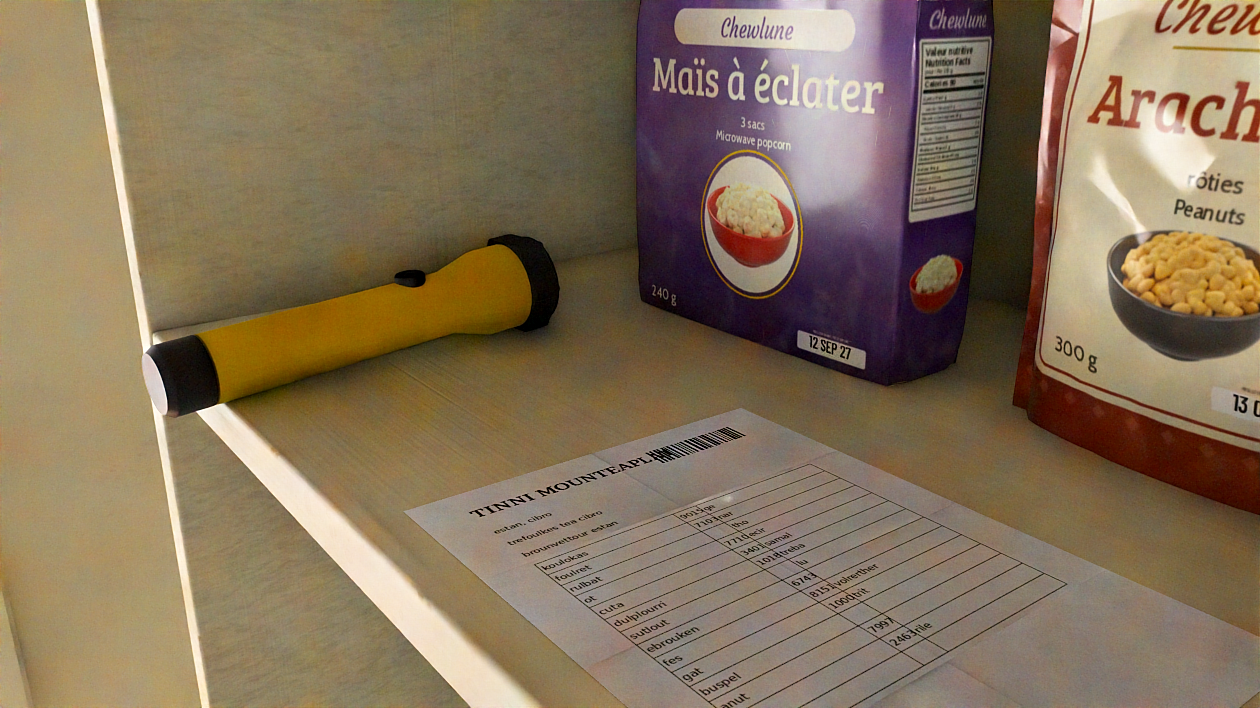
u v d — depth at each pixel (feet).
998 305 1.563
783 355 1.352
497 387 1.246
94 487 2.932
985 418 1.148
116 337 2.865
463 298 1.359
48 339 2.764
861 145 1.183
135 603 3.088
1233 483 0.939
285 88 1.489
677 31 1.393
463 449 1.077
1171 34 0.933
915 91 1.120
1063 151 1.038
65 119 2.657
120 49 1.351
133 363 2.910
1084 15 1.023
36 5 2.557
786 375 1.281
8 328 2.701
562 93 1.767
